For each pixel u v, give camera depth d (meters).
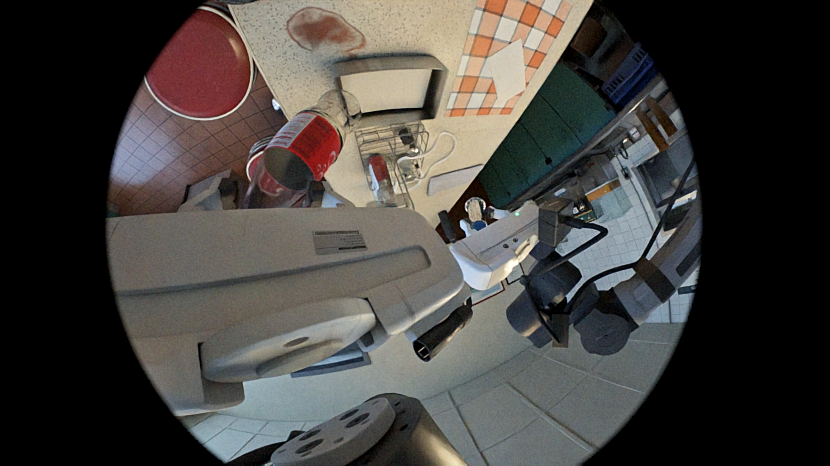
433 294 0.072
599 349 0.100
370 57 0.215
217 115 0.321
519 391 1.060
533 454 0.420
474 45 0.221
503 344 1.667
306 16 0.125
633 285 0.093
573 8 0.112
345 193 0.592
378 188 0.423
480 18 0.171
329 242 0.068
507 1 0.136
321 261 0.060
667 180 1.197
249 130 0.900
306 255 0.059
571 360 1.052
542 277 0.169
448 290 0.078
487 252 0.218
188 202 0.050
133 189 0.528
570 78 0.731
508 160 1.692
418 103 0.314
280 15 0.109
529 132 1.302
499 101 0.367
